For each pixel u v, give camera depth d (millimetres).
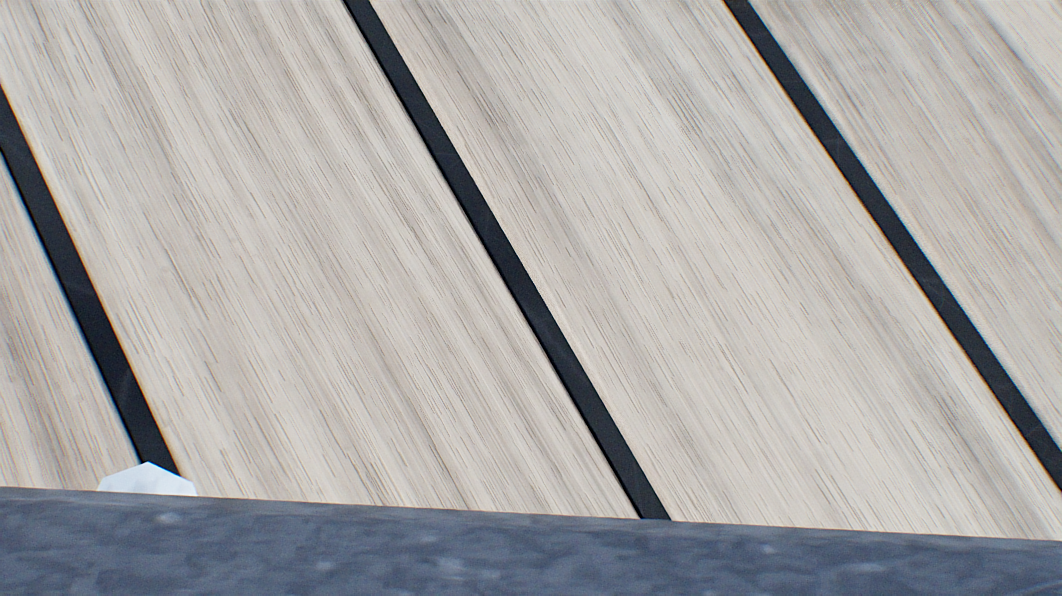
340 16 402
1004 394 376
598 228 383
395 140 387
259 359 357
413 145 387
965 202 398
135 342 356
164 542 52
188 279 364
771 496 356
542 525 53
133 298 360
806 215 391
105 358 355
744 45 413
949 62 417
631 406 363
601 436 360
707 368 369
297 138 384
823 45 415
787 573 52
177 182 375
